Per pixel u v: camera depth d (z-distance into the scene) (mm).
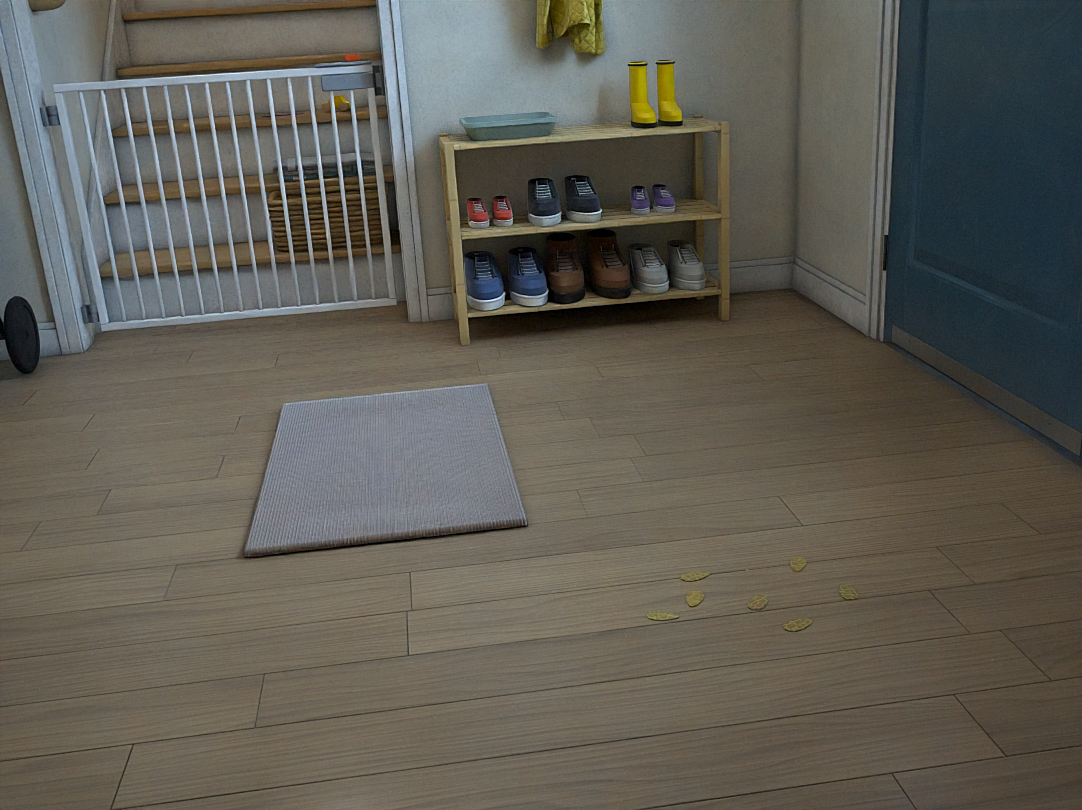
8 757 1387
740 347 2873
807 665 1477
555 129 3121
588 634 1584
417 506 2021
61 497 2180
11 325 2900
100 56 3794
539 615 1642
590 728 1374
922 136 2537
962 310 2417
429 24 3046
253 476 2226
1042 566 1694
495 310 3026
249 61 3957
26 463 2371
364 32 4242
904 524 1855
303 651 1585
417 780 1299
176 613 1711
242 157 3844
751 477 2077
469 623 1632
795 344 2870
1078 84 1935
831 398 2465
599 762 1311
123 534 1999
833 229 3092
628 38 3133
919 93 2523
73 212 3299
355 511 2017
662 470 2134
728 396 2517
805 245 3320
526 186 3230
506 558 1822
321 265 3500
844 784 1249
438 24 3049
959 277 2436
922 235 2574
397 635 1611
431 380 2760
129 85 3034
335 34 4229
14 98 2945
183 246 3668
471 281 3054
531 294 3027
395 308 3489
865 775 1261
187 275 3452
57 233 3081
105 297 3439
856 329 2968
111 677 1549
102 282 3422
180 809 1274
